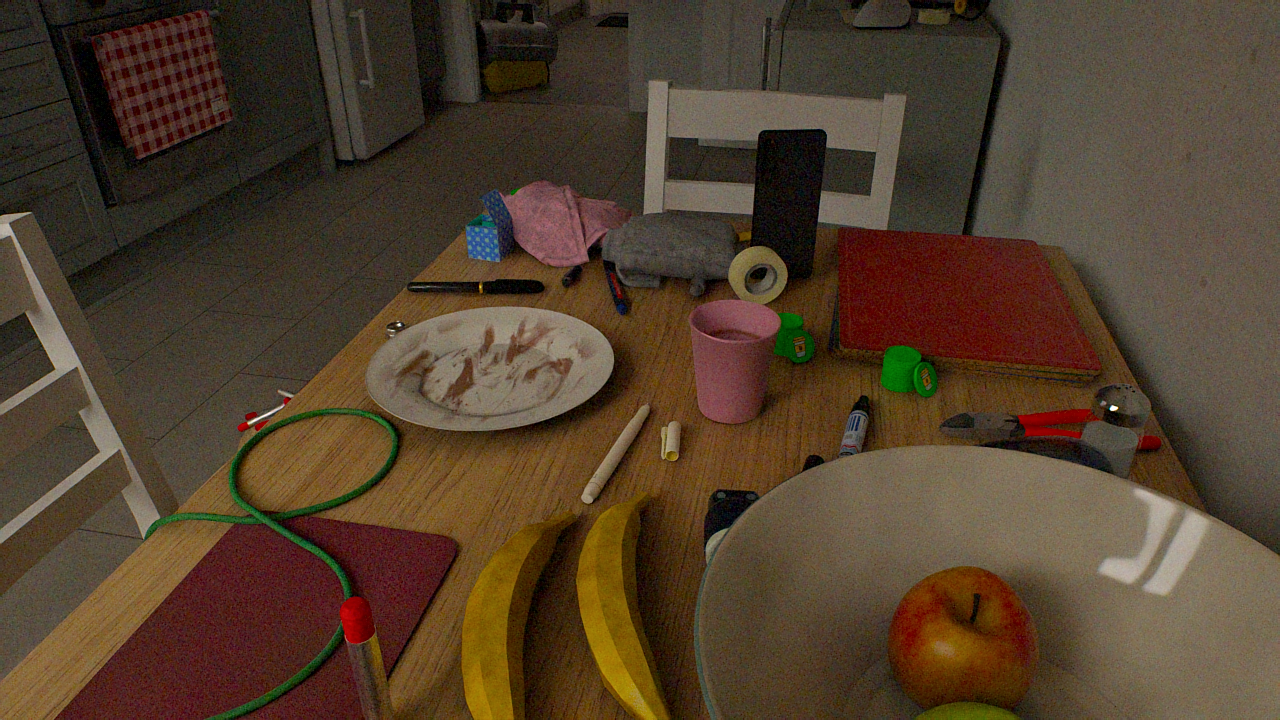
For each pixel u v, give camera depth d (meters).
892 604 0.487
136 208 2.572
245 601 0.517
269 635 0.494
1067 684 0.458
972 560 0.500
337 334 2.397
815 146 0.847
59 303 0.852
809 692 0.437
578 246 0.951
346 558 0.548
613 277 0.897
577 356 0.750
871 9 1.597
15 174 2.171
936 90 1.599
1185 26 0.795
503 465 0.637
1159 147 0.826
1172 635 0.450
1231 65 0.697
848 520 0.495
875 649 0.472
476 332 0.790
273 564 0.544
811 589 0.476
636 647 0.455
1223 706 0.419
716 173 3.621
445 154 3.844
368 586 0.527
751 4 3.594
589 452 0.651
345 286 2.665
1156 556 0.464
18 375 2.205
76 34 2.254
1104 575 0.478
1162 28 0.849
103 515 1.738
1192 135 0.756
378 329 0.820
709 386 0.668
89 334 0.886
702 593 0.402
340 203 3.300
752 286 0.868
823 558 0.486
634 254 0.886
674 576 0.539
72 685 0.468
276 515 0.577
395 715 0.452
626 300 0.874
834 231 1.037
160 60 2.463
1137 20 0.921
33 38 2.181
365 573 0.537
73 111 2.320
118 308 2.532
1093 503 0.483
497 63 4.721
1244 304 0.636
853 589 0.485
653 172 1.366
